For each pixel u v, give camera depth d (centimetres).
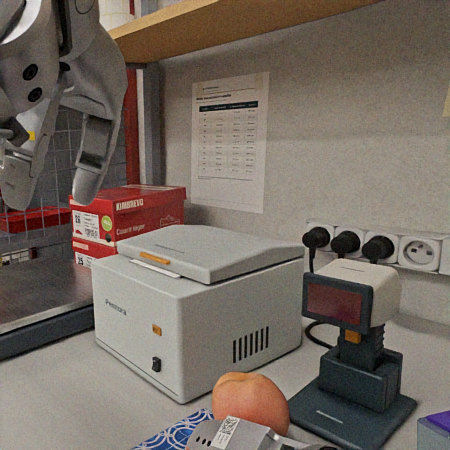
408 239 68.5
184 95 107.3
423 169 68.8
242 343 56.9
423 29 66.4
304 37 80.5
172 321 51.0
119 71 28.4
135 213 90.9
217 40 85.8
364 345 48.9
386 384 48.0
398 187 72.0
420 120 68.1
